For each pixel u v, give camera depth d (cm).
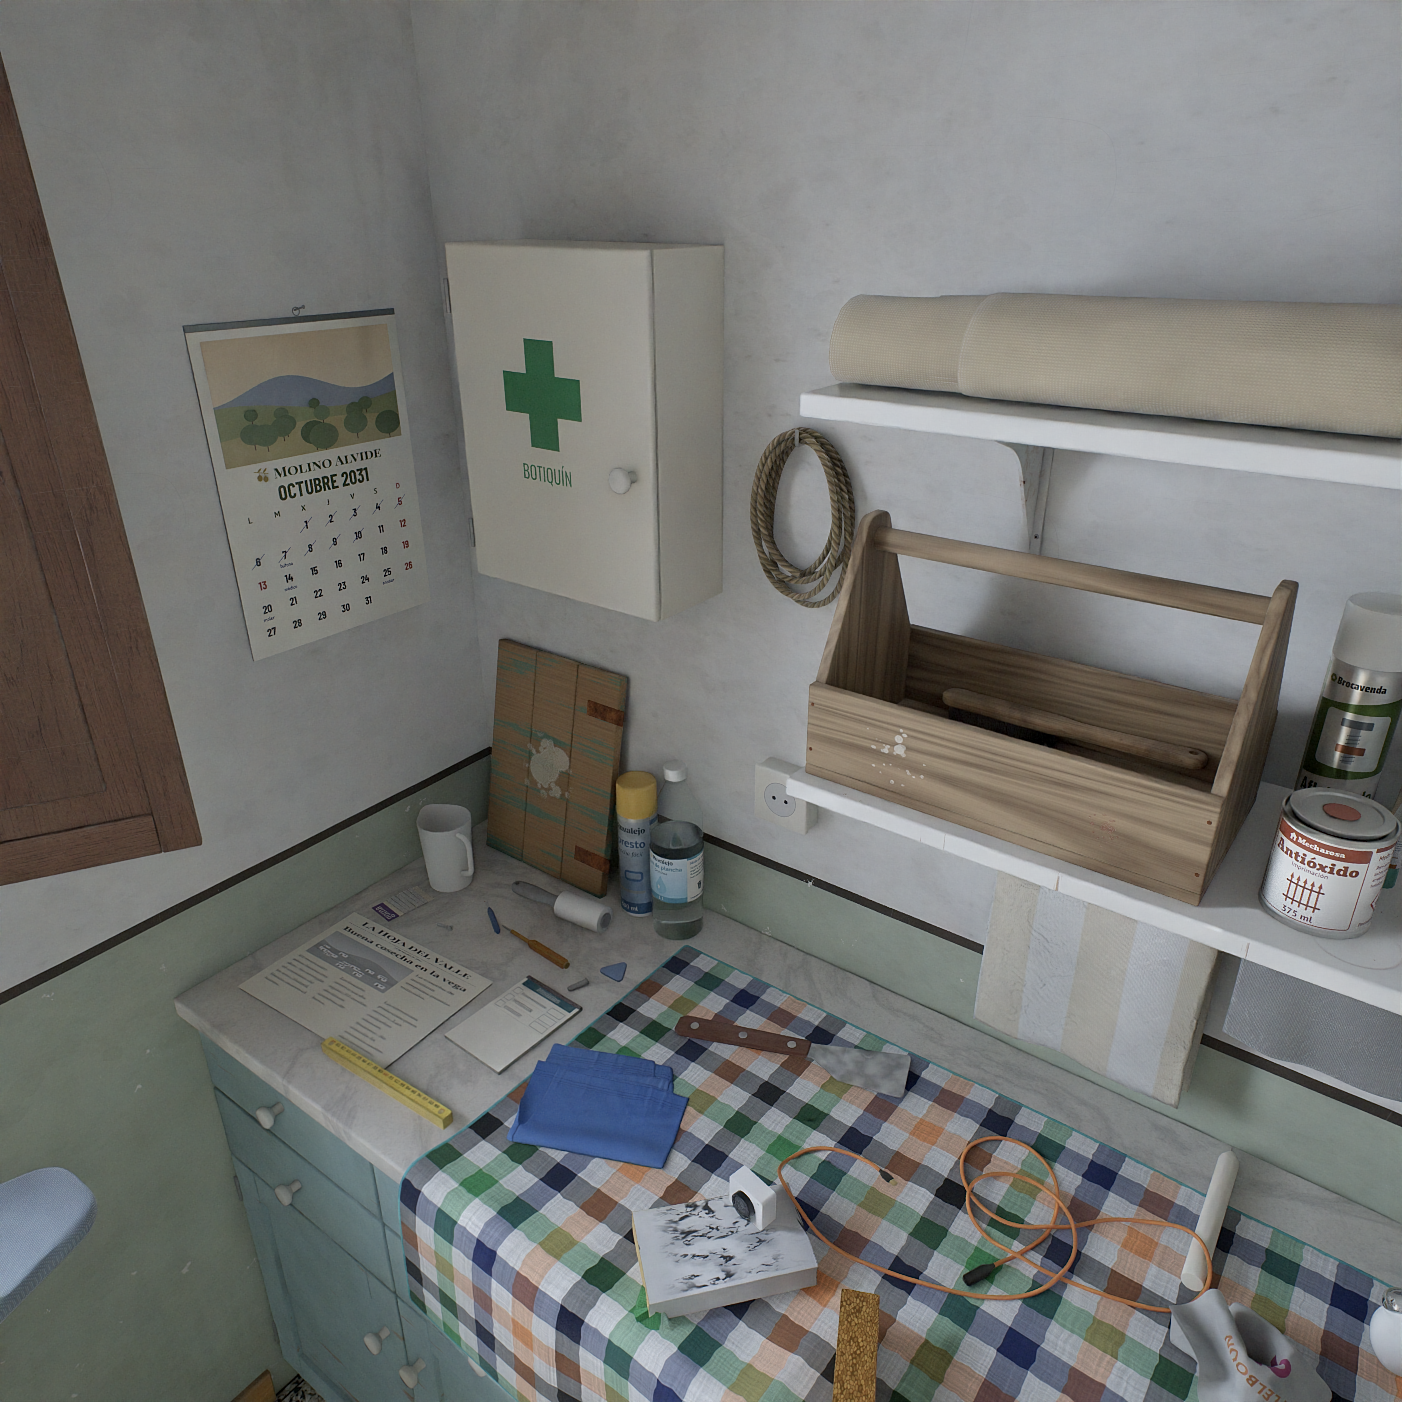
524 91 134.5
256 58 126.9
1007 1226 116.1
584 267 120.3
